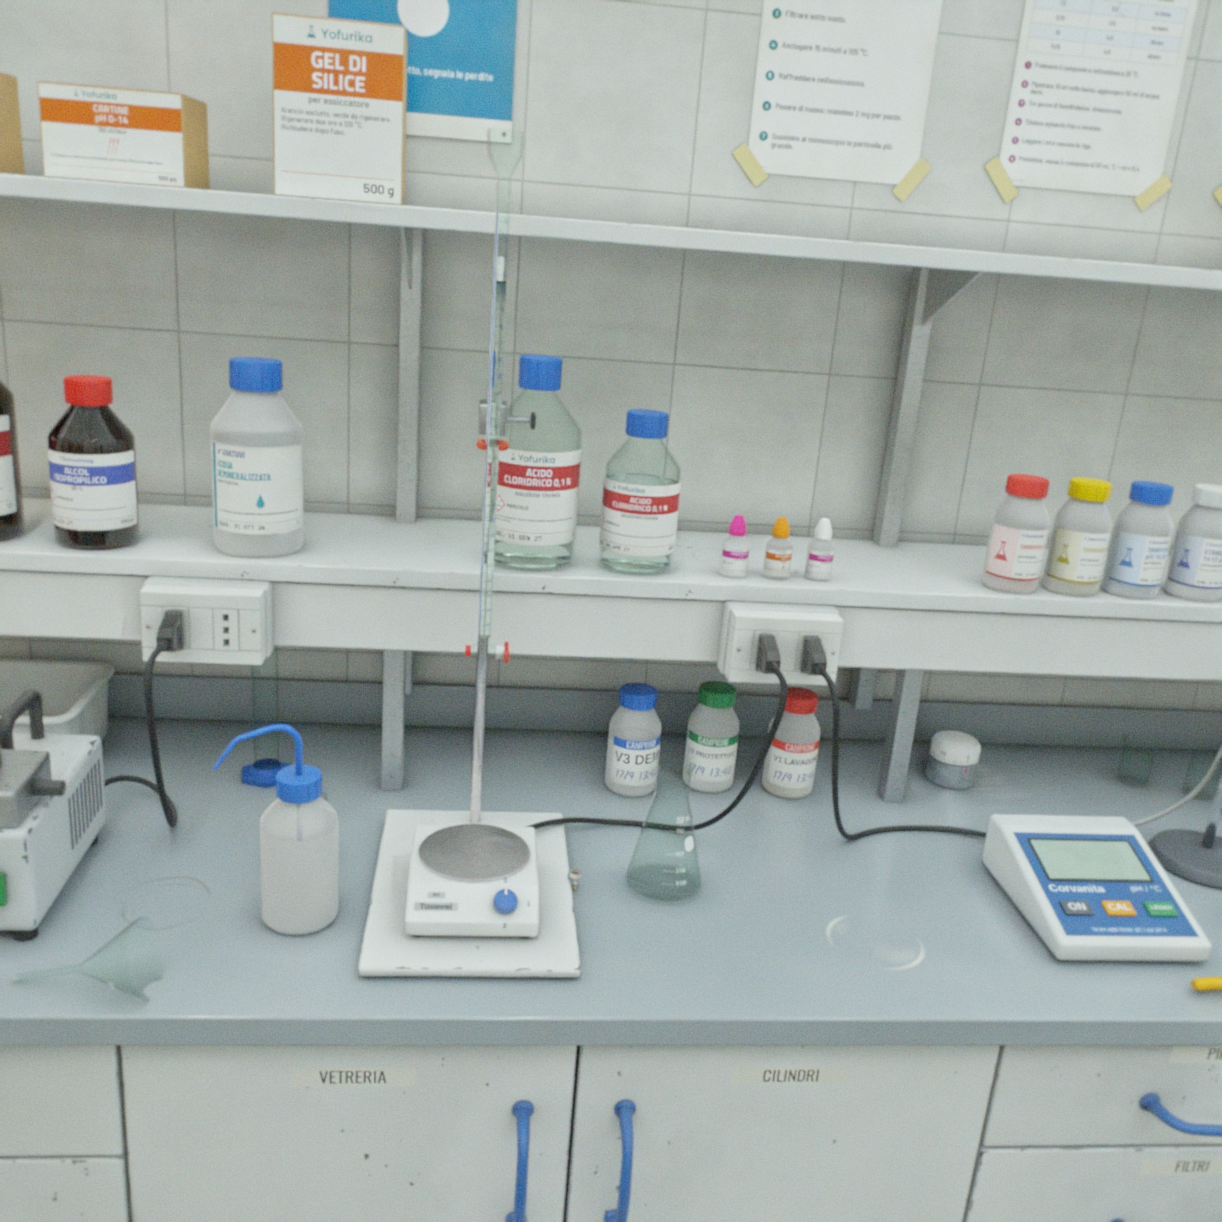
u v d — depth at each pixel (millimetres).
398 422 1404
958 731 1645
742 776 1496
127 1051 1006
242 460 1211
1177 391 1528
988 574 1349
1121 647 1366
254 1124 1042
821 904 1217
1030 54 1378
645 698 1383
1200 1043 1085
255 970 1042
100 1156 1043
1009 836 1257
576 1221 1112
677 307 1434
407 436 1410
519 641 1294
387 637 1279
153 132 1170
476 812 1295
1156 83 1402
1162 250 1468
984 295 1465
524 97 1343
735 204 1402
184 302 1379
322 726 1545
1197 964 1163
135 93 1158
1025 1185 1150
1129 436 1542
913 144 1398
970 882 1283
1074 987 1110
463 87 1331
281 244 1369
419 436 1455
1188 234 1464
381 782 1384
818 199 1409
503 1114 1064
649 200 1392
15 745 1173
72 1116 1022
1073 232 1450
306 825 1064
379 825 1306
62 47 1284
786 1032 1037
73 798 1130
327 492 1466
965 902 1242
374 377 1427
